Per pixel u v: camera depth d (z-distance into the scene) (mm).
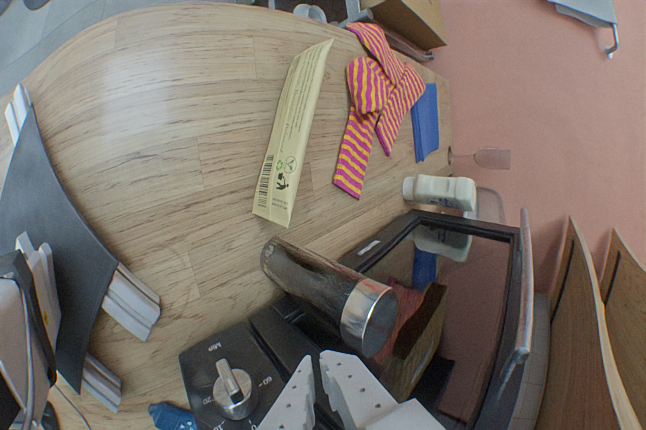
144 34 125
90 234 94
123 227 136
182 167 168
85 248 90
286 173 181
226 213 200
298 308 207
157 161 153
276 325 187
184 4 143
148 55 132
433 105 479
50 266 58
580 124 249
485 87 541
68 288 75
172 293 168
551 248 425
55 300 58
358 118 302
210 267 193
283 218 181
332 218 296
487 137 579
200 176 180
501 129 532
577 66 179
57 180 69
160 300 160
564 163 350
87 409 67
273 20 207
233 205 204
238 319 216
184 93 161
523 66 405
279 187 183
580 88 201
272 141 205
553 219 413
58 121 76
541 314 382
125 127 130
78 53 77
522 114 457
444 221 337
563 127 327
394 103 356
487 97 545
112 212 129
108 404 86
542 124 402
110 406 87
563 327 216
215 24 167
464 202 316
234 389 104
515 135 495
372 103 263
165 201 161
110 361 118
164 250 162
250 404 111
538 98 391
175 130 160
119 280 115
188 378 132
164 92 149
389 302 136
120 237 134
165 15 133
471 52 543
